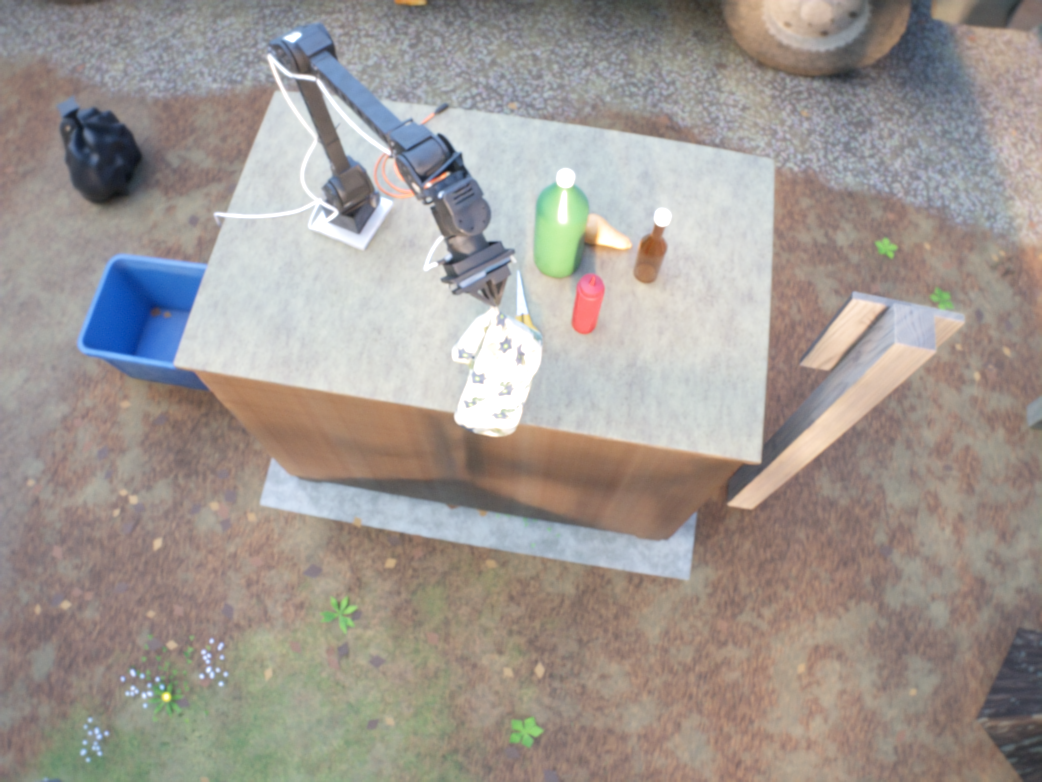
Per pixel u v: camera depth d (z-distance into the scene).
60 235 3.048
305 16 3.444
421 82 3.293
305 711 2.441
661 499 2.106
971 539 2.624
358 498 2.679
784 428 2.137
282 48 1.285
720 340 1.740
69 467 2.711
